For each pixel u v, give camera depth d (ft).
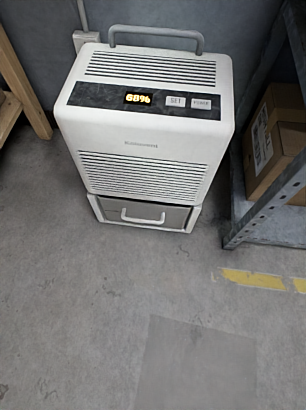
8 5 2.217
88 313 2.406
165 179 1.819
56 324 2.357
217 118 1.336
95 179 1.956
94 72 1.510
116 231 2.823
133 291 2.510
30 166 3.248
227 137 1.369
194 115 1.345
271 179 2.160
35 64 2.713
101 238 2.780
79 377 2.158
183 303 2.461
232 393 2.117
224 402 2.087
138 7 2.096
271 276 2.597
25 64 2.729
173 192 1.962
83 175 1.937
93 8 2.148
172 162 1.616
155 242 2.765
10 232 2.801
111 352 2.252
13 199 3.007
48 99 3.136
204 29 2.180
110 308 2.430
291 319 2.402
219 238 2.796
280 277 2.594
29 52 2.595
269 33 2.093
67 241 2.758
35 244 2.737
